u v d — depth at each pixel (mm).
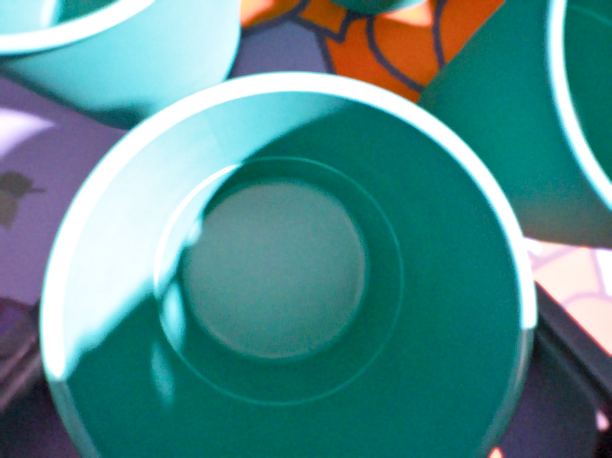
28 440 71
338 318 176
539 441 80
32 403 72
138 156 80
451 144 81
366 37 180
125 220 97
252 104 84
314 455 109
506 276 85
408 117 80
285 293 174
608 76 163
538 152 95
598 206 89
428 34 181
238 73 176
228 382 144
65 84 102
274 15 177
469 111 120
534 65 89
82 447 76
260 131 106
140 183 92
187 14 95
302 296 175
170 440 98
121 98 120
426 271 123
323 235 175
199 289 172
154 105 135
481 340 94
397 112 80
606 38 152
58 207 171
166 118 77
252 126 100
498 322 89
